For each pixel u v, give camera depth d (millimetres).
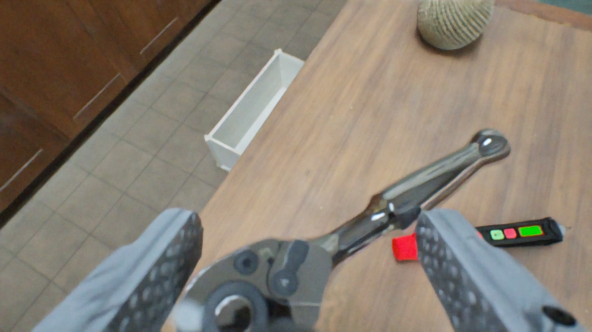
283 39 1711
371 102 359
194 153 1395
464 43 369
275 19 1786
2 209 1199
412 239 268
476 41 400
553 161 320
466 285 66
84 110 1334
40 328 54
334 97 364
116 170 1365
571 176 312
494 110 351
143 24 1429
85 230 1245
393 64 385
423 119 347
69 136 1322
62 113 1253
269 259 87
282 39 1711
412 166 321
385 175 317
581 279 268
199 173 1349
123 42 1366
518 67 378
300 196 309
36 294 1140
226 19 1795
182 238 86
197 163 1372
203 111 1500
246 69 1617
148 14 1430
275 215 300
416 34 408
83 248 1212
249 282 84
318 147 334
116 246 1213
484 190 307
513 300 56
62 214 1278
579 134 334
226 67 1626
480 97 359
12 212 1287
